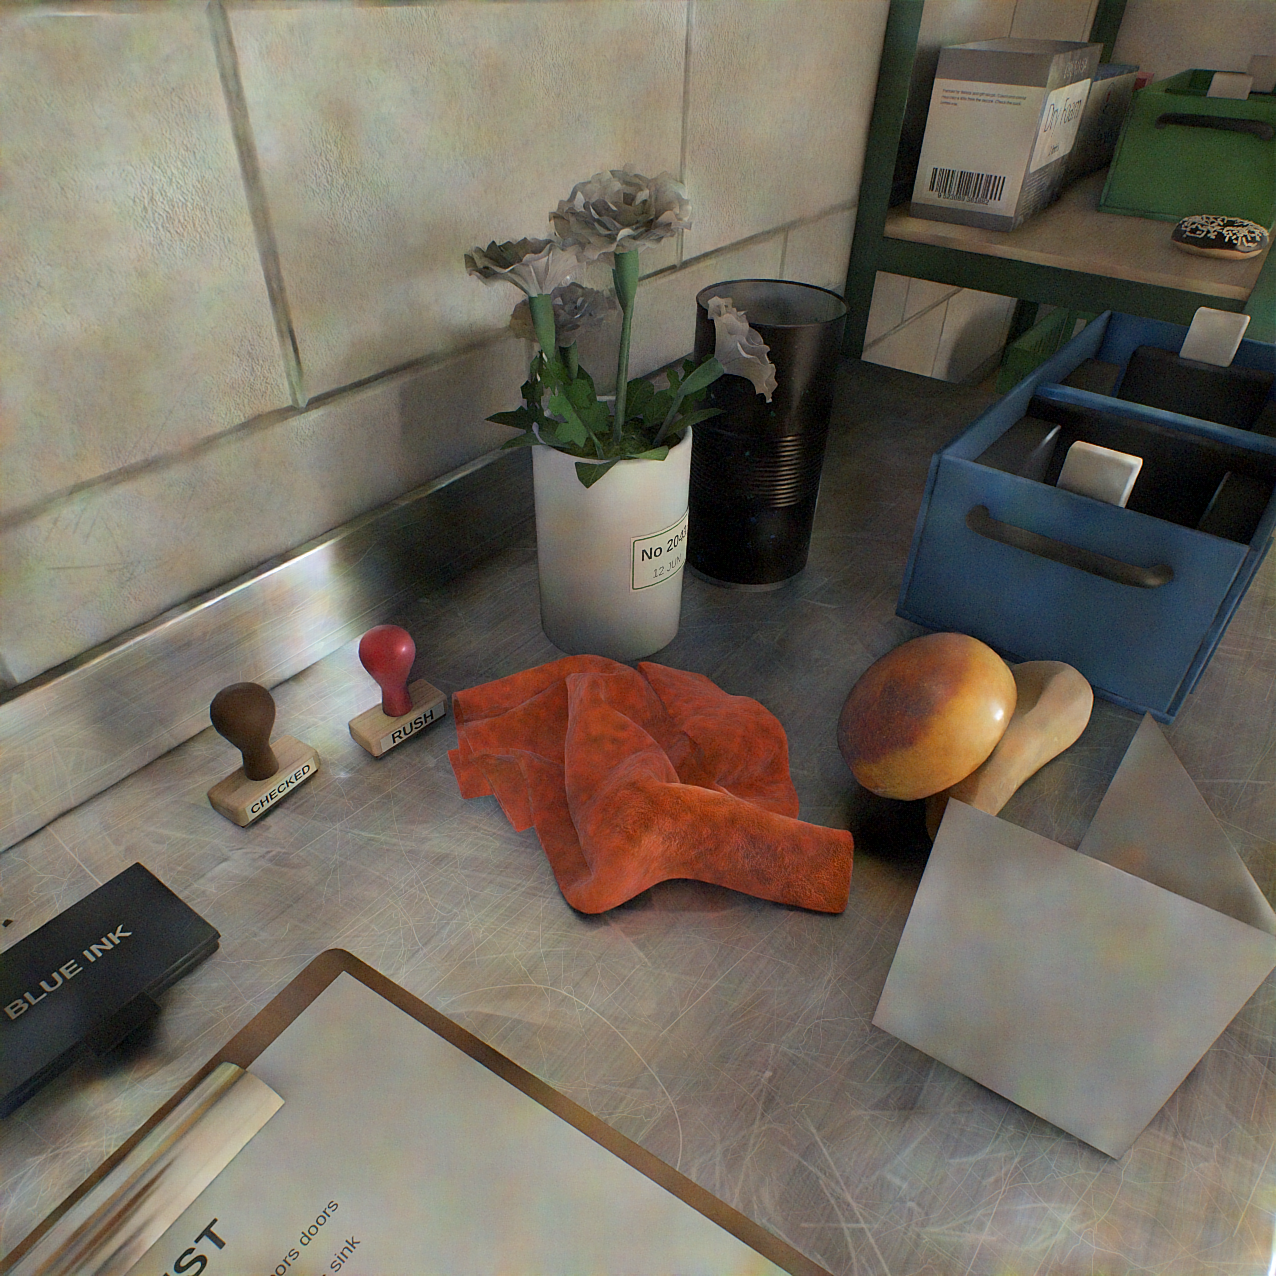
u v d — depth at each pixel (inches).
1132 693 22.40
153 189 16.47
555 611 23.23
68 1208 13.11
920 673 18.18
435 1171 13.57
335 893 17.74
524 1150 13.84
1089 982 12.58
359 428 22.39
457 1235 12.90
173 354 17.90
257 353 19.38
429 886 17.93
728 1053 15.35
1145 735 13.86
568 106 24.08
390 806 19.58
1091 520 21.00
